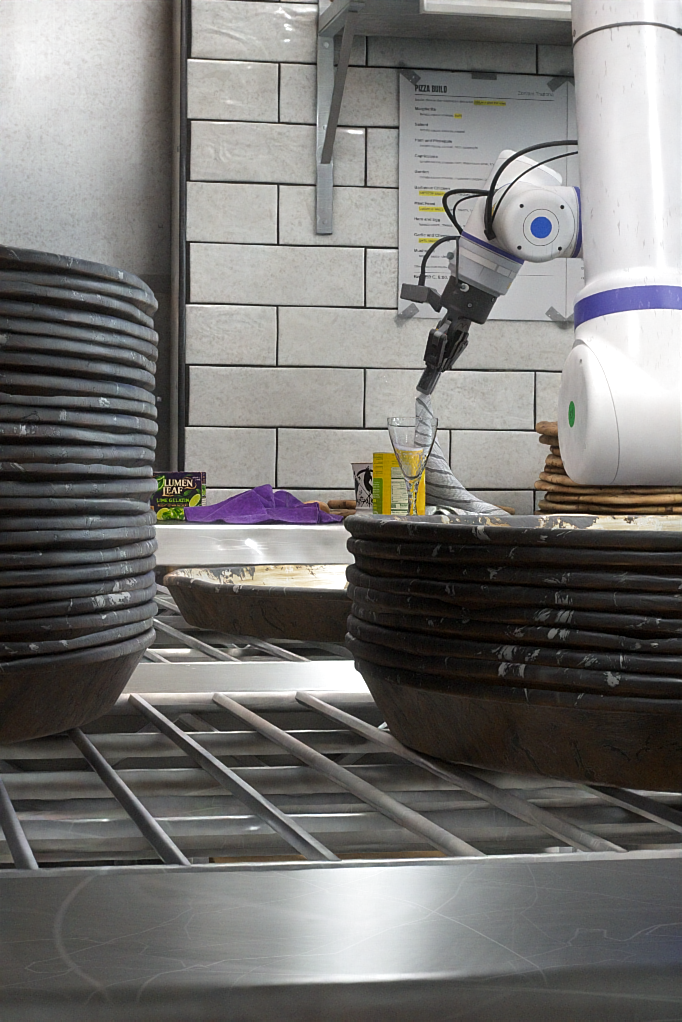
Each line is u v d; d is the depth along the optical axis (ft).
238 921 0.901
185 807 1.890
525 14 11.432
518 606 1.320
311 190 12.303
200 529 9.662
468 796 1.944
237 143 12.213
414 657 1.407
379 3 11.503
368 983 0.799
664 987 0.818
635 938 0.872
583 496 11.367
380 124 12.379
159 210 12.519
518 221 9.838
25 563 1.466
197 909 0.926
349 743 1.701
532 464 12.588
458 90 12.457
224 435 12.215
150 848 1.245
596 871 1.024
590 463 7.944
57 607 1.499
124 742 1.666
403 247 12.402
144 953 0.838
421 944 0.858
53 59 12.384
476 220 10.405
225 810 1.899
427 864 1.058
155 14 12.500
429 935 0.876
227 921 0.901
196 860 12.210
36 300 1.484
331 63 12.287
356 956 0.836
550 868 1.031
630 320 7.973
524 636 1.317
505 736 1.351
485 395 12.525
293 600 2.514
